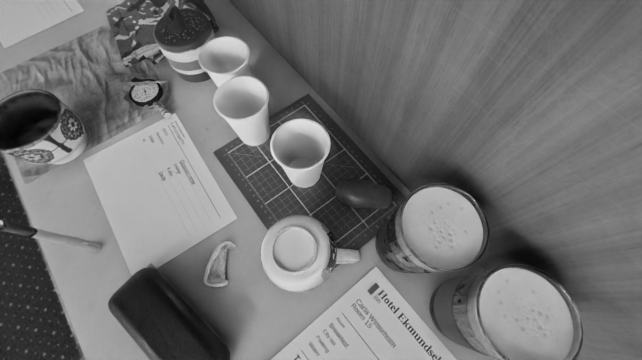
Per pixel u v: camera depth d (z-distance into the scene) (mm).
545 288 253
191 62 463
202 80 502
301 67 481
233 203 420
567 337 239
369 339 351
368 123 406
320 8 338
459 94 246
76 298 374
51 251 397
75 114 434
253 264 387
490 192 284
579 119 181
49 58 529
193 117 478
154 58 509
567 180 211
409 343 350
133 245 398
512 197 264
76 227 409
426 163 346
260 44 538
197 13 463
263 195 421
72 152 429
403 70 285
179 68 477
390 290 372
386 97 335
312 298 371
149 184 433
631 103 155
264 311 365
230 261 389
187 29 450
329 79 425
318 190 423
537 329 242
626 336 251
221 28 555
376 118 380
